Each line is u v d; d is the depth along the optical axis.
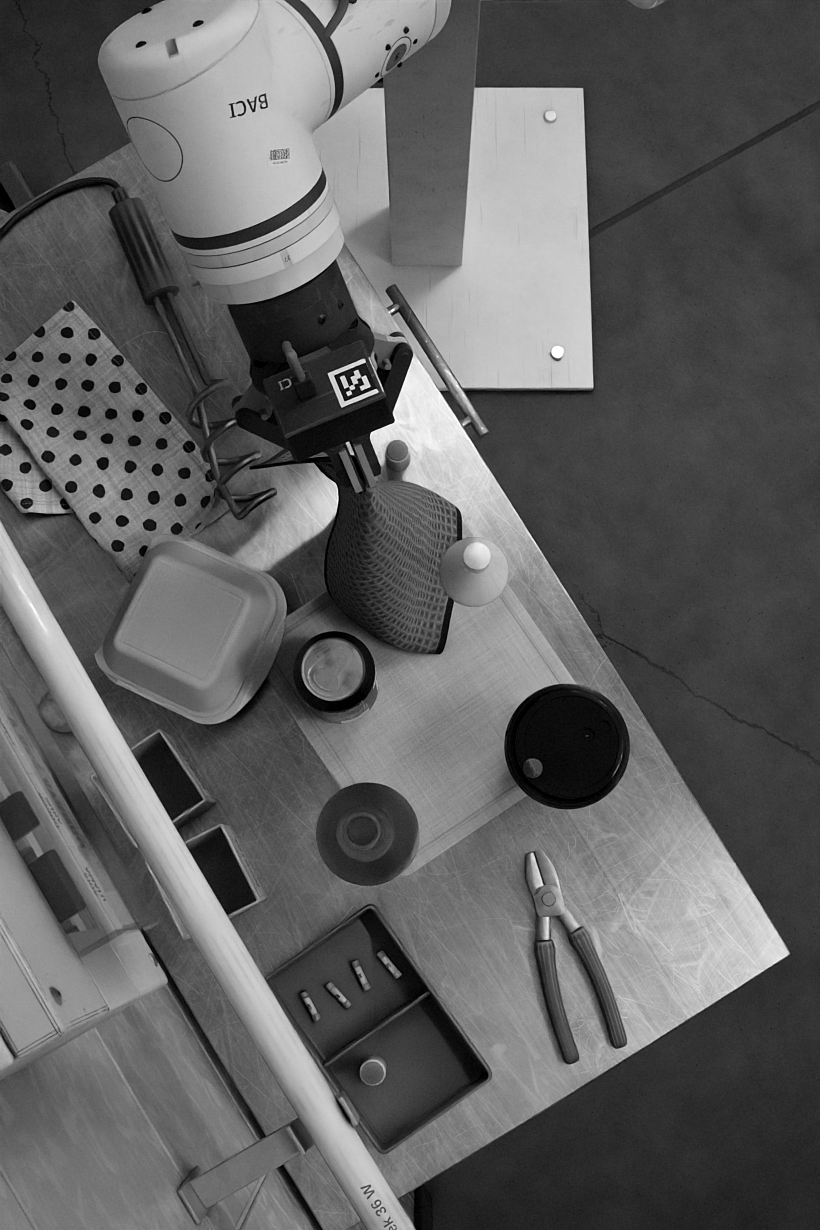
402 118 1.783
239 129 0.882
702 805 2.144
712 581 2.189
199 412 1.323
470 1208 2.068
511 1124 1.264
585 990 1.280
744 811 2.142
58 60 2.317
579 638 1.322
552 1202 2.068
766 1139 2.077
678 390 2.230
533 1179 2.073
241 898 1.291
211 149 0.884
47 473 1.333
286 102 0.898
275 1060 0.944
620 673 2.172
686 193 2.274
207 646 1.254
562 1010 1.265
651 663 2.173
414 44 0.977
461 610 1.324
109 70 0.870
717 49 2.308
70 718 0.978
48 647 0.982
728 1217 2.062
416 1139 1.263
